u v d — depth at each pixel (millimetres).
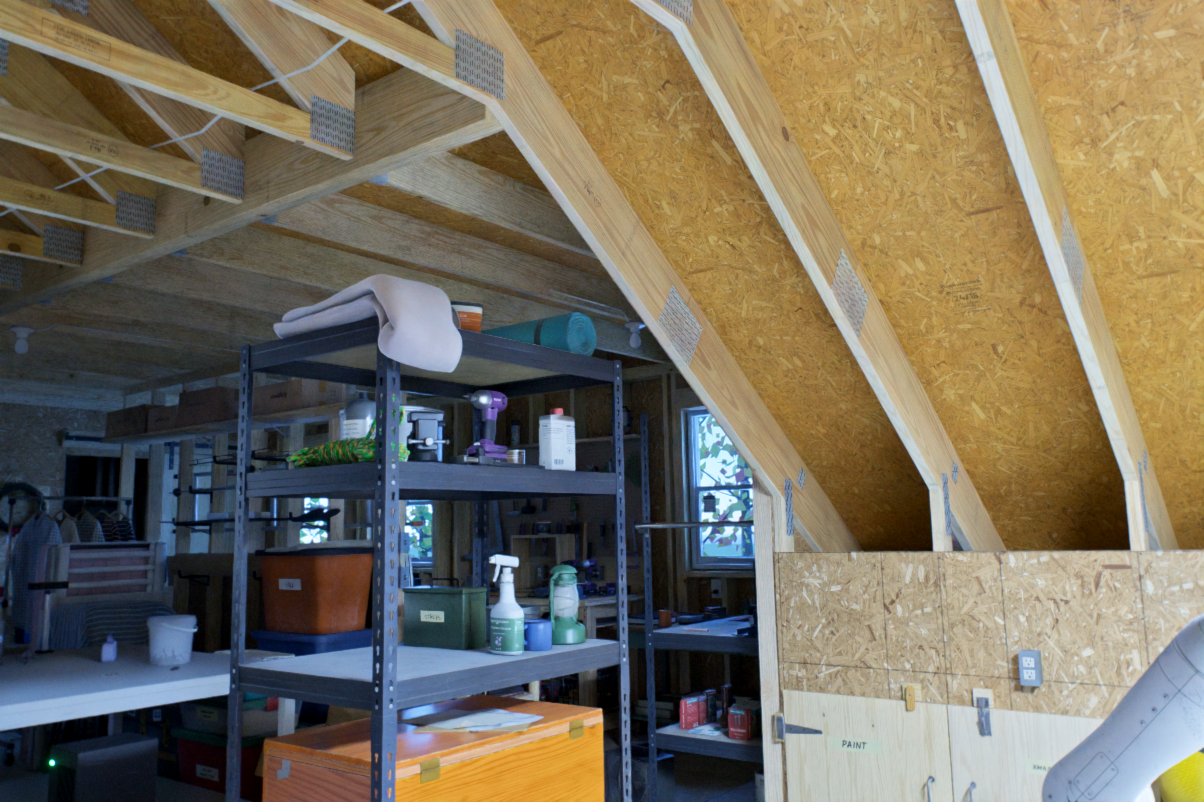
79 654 4428
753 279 3132
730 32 2395
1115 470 3286
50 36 2257
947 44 2292
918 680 3268
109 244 3906
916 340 3107
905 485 3754
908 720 3259
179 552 6273
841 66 2429
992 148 2471
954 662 3201
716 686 6132
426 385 3101
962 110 2415
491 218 3421
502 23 2636
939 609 3249
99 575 6005
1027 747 3024
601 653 2723
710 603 6220
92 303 4660
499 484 2462
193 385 6471
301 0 2100
